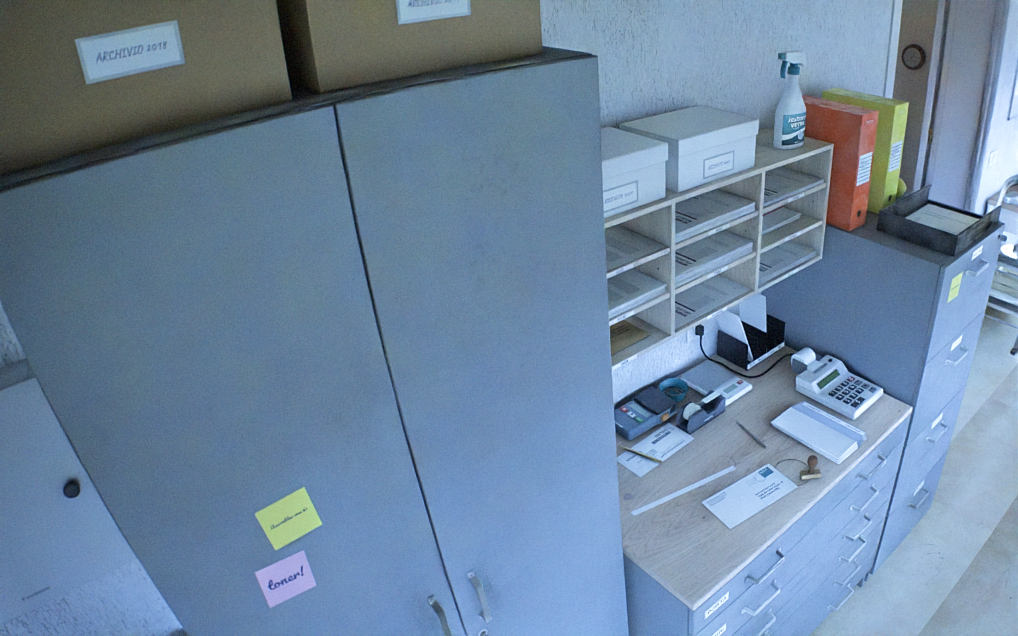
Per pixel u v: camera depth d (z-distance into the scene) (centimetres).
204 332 69.5
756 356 216.2
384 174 80.2
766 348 220.5
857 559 214.5
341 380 84.9
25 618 93.5
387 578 100.9
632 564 151.5
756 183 170.9
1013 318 412.8
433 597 109.3
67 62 55.8
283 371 78.3
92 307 59.4
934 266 180.4
